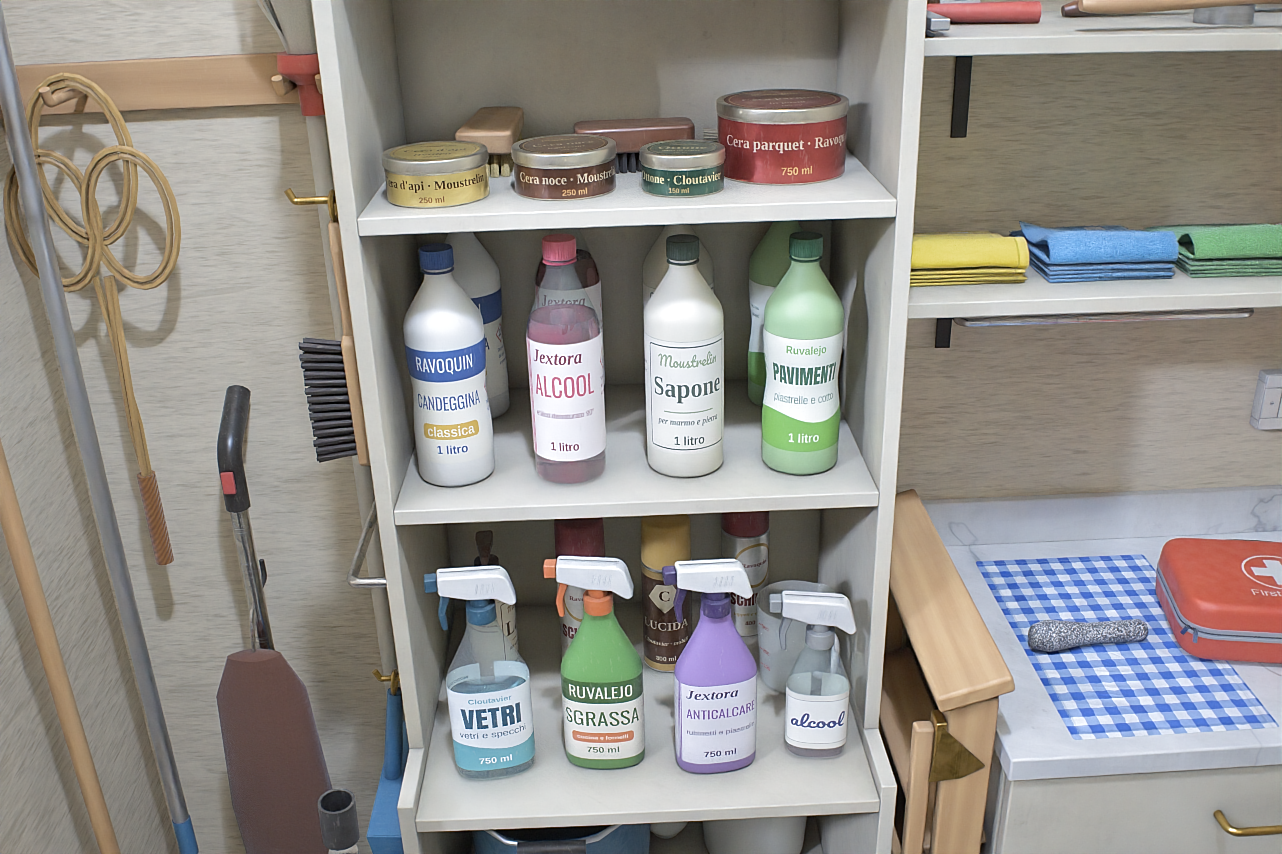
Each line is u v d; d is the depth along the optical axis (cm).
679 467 132.4
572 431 129.3
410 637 135.4
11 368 144.7
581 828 180.8
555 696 153.1
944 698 126.6
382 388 124.9
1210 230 136.4
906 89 111.6
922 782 132.5
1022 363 161.3
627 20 140.0
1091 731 132.7
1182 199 152.6
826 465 133.1
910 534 155.6
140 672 160.6
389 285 130.9
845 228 142.1
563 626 156.2
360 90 118.7
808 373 127.9
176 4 139.0
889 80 116.9
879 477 128.9
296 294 154.1
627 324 155.6
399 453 133.2
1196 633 141.6
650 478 133.6
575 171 117.7
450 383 127.6
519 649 162.9
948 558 148.2
